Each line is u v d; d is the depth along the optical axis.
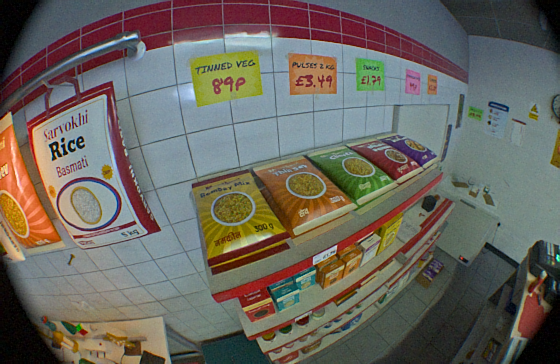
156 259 0.596
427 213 1.345
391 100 0.874
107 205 0.263
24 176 0.140
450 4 0.794
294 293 0.538
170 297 0.689
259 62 0.531
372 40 0.683
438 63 1.015
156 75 0.408
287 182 0.490
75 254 0.396
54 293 0.317
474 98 1.519
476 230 1.363
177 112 0.478
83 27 0.220
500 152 1.344
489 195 1.380
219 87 0.507
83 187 0.228
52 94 0.236
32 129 0.141
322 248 0.424
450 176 1.922
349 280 0.657
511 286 0.683
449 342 0.795
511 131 1.149
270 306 0.512
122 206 0.283
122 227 0.289
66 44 0.207
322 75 0.644
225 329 0.998
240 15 0.442
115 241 0.295
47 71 0.151
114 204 0.271
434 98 1.118
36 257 0.259
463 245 1.520
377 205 0.552
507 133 1.207
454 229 1.644
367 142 0.765
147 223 0.333
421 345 0.901
